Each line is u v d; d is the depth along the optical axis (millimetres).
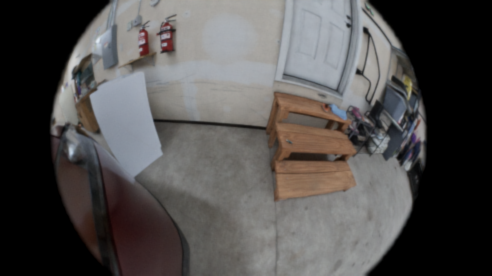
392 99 480
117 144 549
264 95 1118
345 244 382
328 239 488
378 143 991
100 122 373
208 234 590
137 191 221
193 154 1084
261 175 971
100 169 113
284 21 564
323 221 624
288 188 715
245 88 1083
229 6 521
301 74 989
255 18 600
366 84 740
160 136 1224
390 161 1017
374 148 1077
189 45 780
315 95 1026
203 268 386
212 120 1380
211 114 1320
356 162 1076
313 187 711
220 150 1147
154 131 867
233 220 684
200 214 692
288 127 937
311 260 387
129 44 608
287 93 1063
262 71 949
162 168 926
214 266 411
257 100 1164
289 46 808
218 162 1043
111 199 93
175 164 978
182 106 1255
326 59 804
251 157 1109
